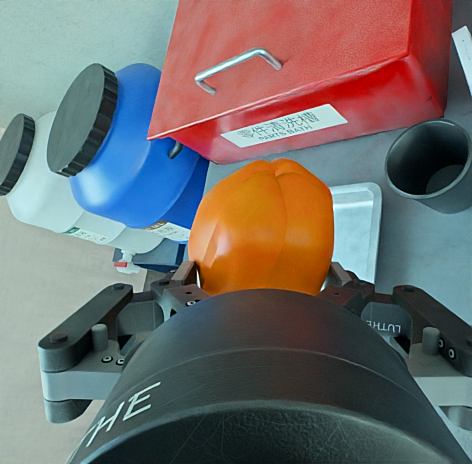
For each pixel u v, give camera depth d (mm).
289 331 68
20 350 1860
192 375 58
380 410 51
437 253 459
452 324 130
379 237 513
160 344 76
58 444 1973
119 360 123
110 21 996
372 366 64
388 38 392
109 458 51
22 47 1173
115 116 853
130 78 899
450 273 444
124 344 160
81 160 851
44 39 1116
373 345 75
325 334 69
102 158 860
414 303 148
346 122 536
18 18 1046
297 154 648
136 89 873
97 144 835
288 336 66
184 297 142
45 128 1233
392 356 78
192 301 137
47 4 974
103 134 832
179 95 640
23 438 1859
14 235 1855
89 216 1307
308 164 627
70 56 1176
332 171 591
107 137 851
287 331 68
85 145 829
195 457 50
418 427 52
